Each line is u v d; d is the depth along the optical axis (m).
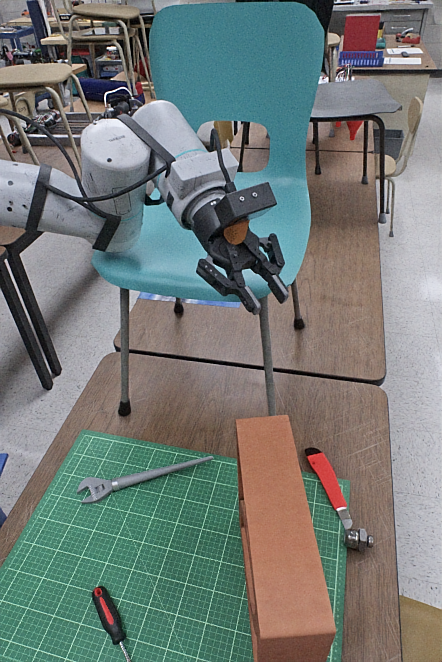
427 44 6.018
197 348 1.270
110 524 0.896
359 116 1.560
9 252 1.812
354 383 1.147
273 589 0.520
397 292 2.649
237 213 0.580
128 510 0.916
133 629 0.758
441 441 1.878
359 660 0.714
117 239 0.791
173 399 1.134
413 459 1.821
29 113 3.481
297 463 0.641
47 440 1.971
